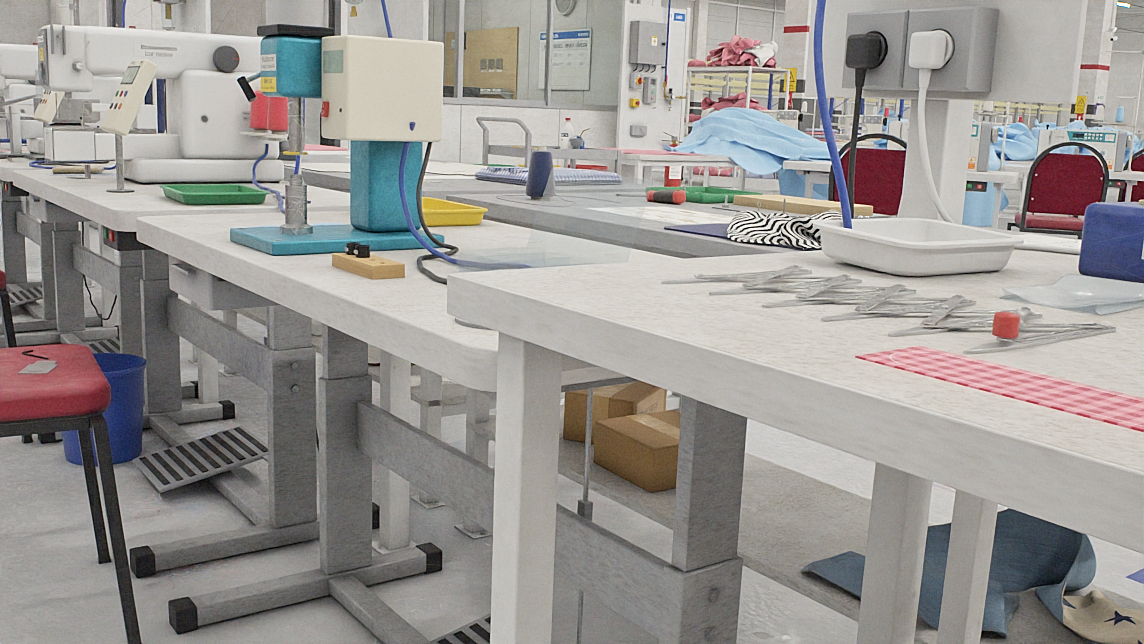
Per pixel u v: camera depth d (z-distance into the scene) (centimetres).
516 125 912.9
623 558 143.6
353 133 144.9
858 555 175.6
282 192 248.7
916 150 117.4
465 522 249.2
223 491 261.4
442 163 361.0
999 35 106.8
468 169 331.5
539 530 79.3
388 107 147.2
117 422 281.0
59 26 243.5
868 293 75.5
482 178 287.8
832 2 123.4
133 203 210.1
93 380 182.6
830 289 77.9
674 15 955.6
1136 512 38.4
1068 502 40.5
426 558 224.4
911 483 122.3
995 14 106.3
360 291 121.2
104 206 203.5
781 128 654.1
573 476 212.3
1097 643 146.6
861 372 52.1
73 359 196.5
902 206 119.5
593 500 272.7
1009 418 44.8
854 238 88.4
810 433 50.9
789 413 51.9
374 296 118.4
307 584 208.8
